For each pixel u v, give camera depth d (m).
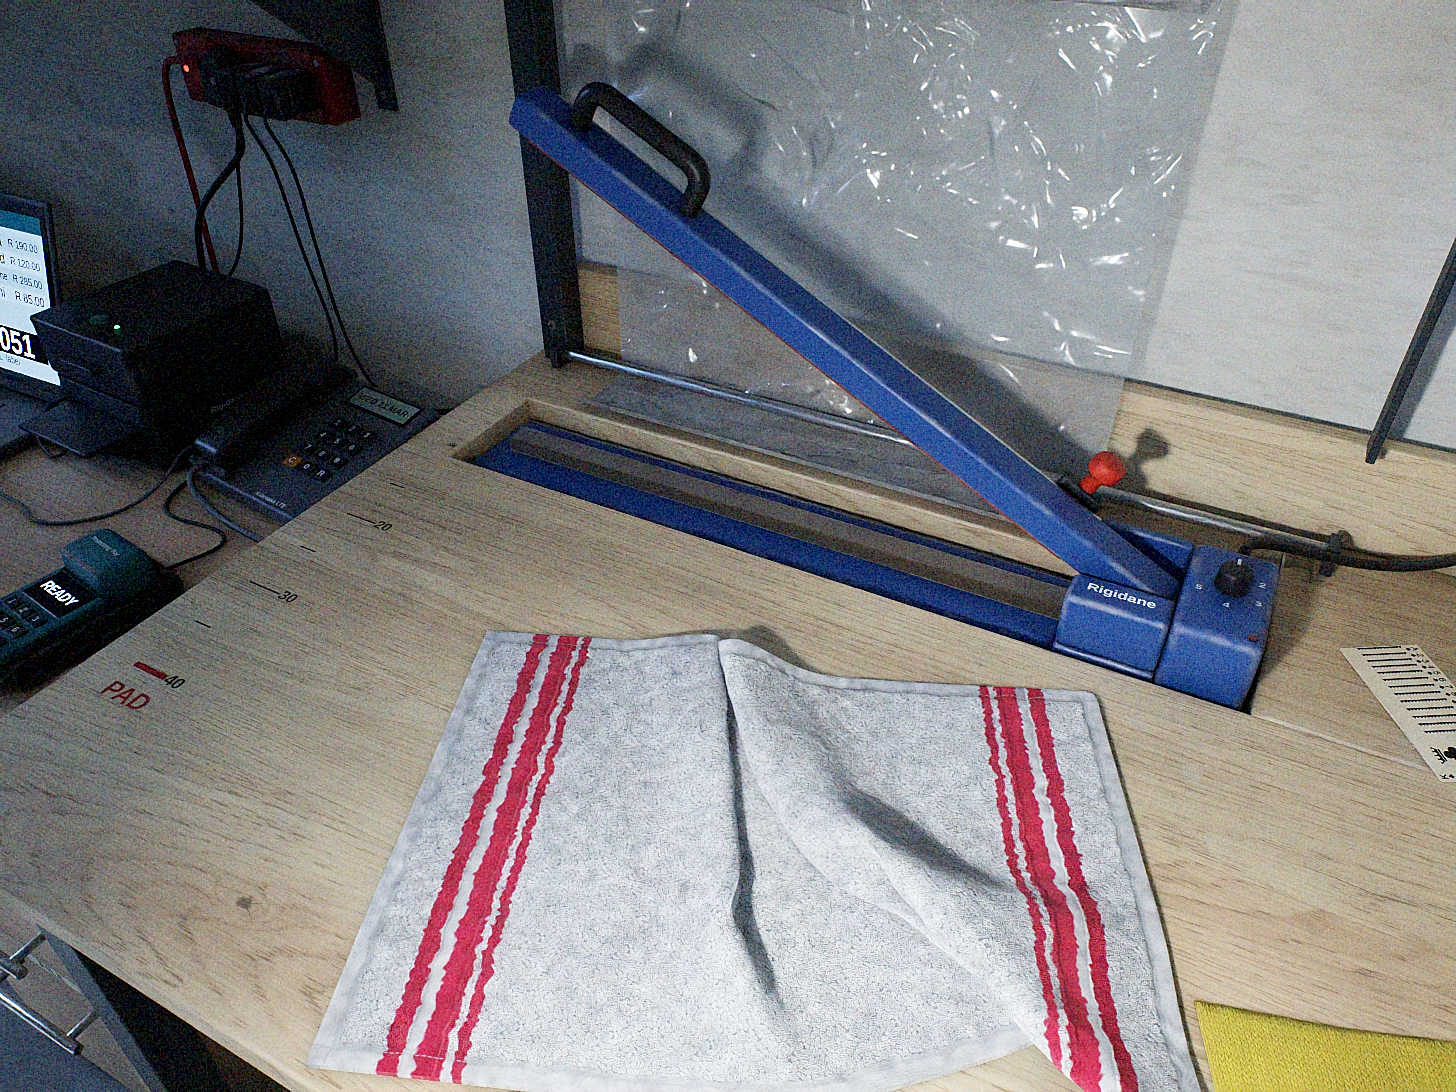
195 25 1.151
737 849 0.581
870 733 0.665
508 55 0.983
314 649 0.734
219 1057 1.105
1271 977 0.537
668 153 0.723
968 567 0.801
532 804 0.621
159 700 0.695
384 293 1.238
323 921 0.565
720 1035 0.505
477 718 0.676
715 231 0.749
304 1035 0.515
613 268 1.034
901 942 0.549
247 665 0.721
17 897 0.579
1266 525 0.840
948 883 0.544
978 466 0.728
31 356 1.222
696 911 0.555
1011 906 0.544
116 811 0.623
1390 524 0.794
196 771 0.647
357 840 0.606
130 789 0.636
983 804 0.620
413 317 1.236
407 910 0.566
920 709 0.681
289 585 0.790
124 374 1.067
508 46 0.977
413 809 0.619
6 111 1.397
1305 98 0.705
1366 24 0.669
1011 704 0.684
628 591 0.783
